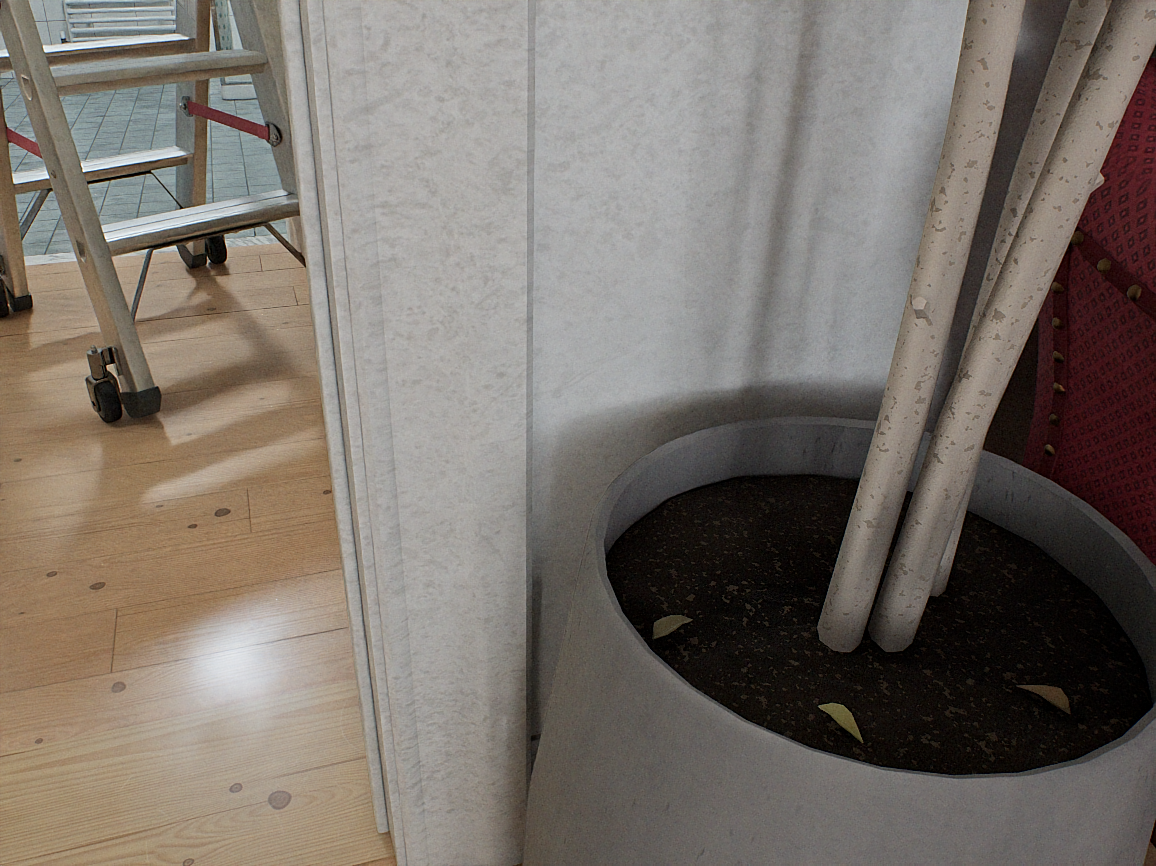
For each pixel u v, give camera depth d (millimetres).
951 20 625
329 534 1302
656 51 567
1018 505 607
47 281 2091
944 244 407
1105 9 382
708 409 714
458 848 844
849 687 487
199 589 1190
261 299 2032
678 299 658
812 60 605
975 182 394
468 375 606
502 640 723
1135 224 482
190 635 1116
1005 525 623
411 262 566
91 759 946
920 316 424
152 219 1566
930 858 390
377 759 838
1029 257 391
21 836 863
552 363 648
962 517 532
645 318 656
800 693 483
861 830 391
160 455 1465
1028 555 593
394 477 635
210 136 3357
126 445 1488
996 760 445
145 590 1184
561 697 532
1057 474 627
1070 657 510
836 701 478
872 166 659
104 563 1227
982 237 725
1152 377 497
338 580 1217
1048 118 411
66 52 1642
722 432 630
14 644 1088
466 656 729
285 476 1426
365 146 524
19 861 840
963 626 534
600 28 549
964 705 475
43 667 1058
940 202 403
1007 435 847
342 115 511
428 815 811
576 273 621
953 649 517
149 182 2814
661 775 438
